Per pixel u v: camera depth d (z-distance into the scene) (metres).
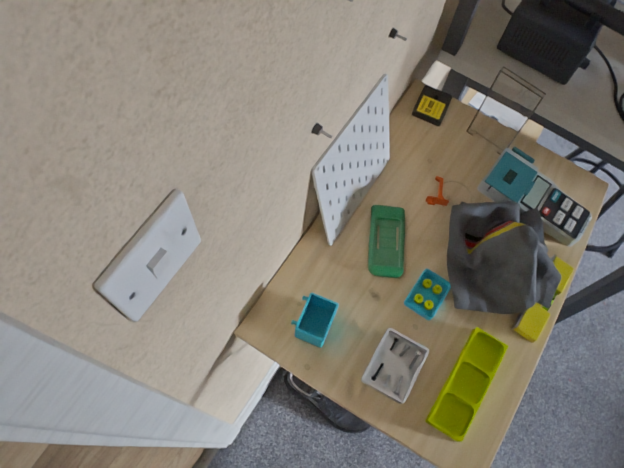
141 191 0.302
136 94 0.247
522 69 0.913
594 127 0.863
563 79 0.880
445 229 0.822
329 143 0.647
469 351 0.736
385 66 0.691
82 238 0.272
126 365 0.432
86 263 0.289
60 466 1.396
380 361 0.726
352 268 0.788
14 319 0.249
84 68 0.206
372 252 0.789
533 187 0.828
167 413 0.578
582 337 1.616
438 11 0.814
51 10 0.174
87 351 0.350
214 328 0.635
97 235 0.284
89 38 0.199
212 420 0.904
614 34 0.970
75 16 0.186
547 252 0.812
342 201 0.762
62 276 0.274
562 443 1.471
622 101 0.877
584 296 1.293
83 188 0.250
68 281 0.282
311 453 1.444
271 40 0.346
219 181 0.400
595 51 0.945
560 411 1.513
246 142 0.406
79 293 0.299
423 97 0.916
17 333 0.231
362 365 0.726
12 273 0.233
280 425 1.475
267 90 0.387
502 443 1.469
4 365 0.234
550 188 0.831
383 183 0.855
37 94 0.190
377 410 0.700
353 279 0.781
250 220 0.527
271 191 0.538
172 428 0.645
